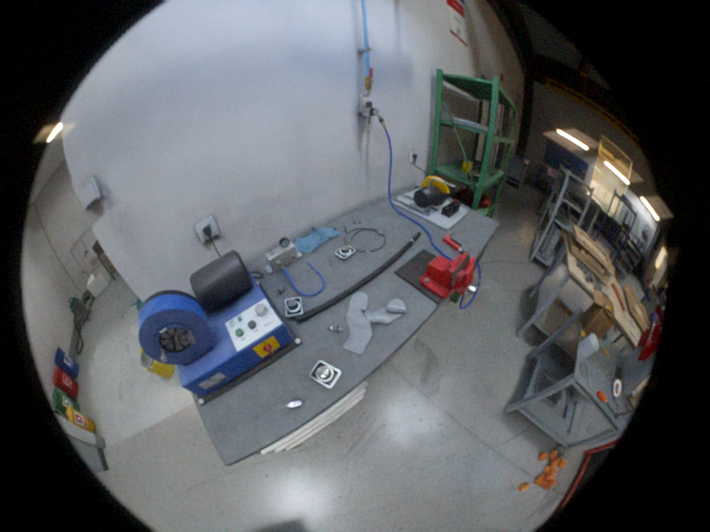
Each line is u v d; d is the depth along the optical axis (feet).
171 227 1.874
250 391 1.641
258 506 1.844
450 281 2.252
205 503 1.473
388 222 3.538
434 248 3.002
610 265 1.762
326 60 1.779
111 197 1.064
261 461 2.754
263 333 1.693
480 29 2.154
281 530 1.404
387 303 2.348
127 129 0.825
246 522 1.389
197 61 0.890
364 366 1.837
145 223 1.576
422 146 4.187
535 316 3.671
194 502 1.359
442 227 3.357
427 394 3.805
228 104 1.528
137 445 1.894
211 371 1.423
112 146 0.778
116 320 5.031
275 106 1.907
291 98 1.951
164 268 2.022
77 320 4.122
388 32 1.741
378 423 3.462
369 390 4.028
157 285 2.025
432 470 2.472
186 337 1.280
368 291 2.488
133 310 5.520
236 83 1.402
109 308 5.469
